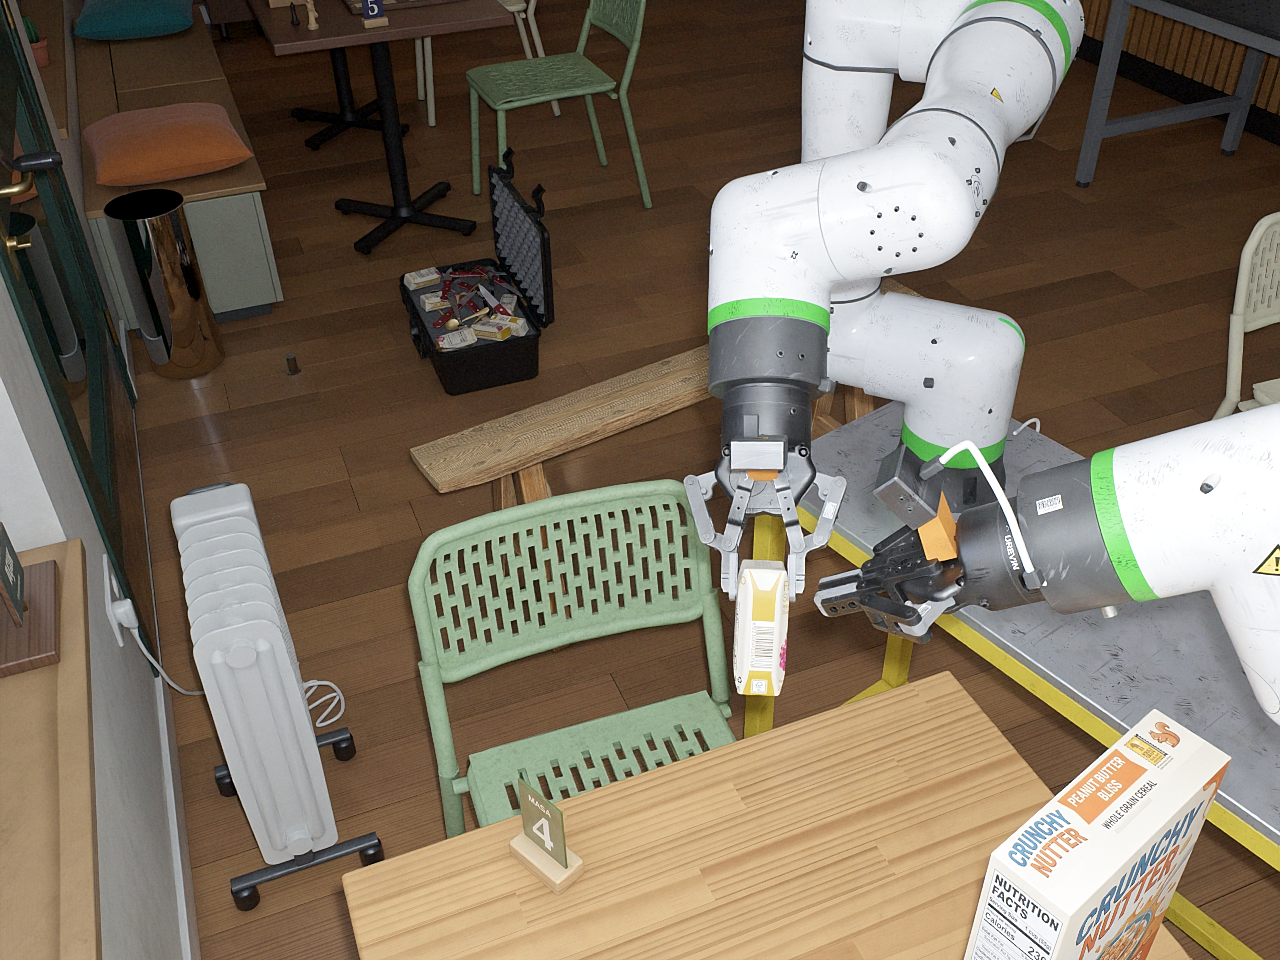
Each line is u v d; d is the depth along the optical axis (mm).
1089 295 3623
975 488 1544
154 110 3467
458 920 1112
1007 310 3555
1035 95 1088
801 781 1236
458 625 2504
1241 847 2038
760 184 981
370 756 2225
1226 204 4135
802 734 1287
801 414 967
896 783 1232
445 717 1638
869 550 1503
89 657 1567
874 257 938
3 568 1500
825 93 1325
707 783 1236
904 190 900
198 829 2099
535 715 2300
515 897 1131
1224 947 1743
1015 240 3934
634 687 2355
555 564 1645
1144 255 3832
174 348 3250
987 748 1267
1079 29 1210
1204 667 1324
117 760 1690
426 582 1570
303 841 1922
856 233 929
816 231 945
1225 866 2008
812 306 968
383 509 2826
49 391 1883
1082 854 805
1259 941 1897
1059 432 3041
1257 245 2288
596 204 4215
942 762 1253
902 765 1251
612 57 5542
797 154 4559
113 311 3311
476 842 1182
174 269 3132
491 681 2374
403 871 1156
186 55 4300
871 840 1177
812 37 1305
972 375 1440
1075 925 791
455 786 1645
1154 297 3606
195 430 3107
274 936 1929
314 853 1982
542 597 1658
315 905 1974
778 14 6060
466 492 2875
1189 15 3644
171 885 1870
